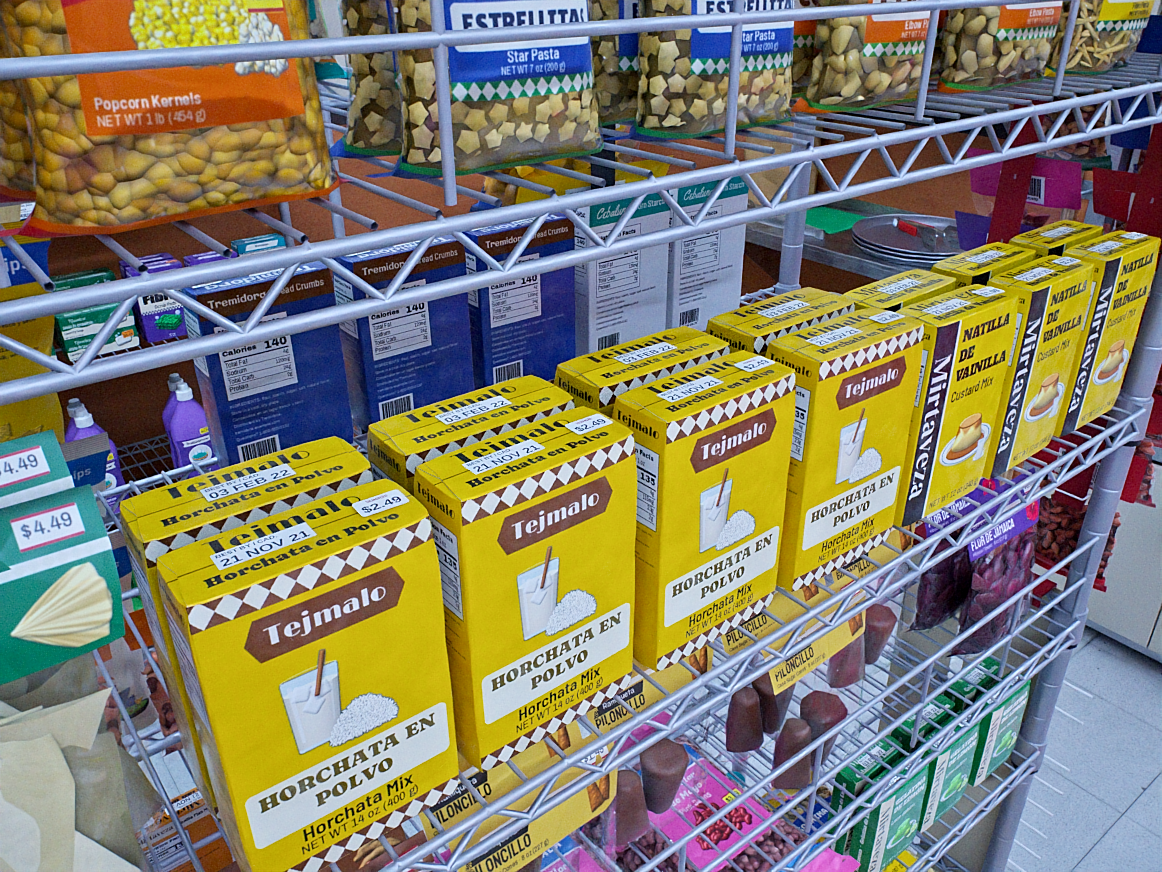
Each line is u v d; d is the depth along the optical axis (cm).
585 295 91.8
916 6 45.3
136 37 27.2
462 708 47.1
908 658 122.7
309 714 39.4
